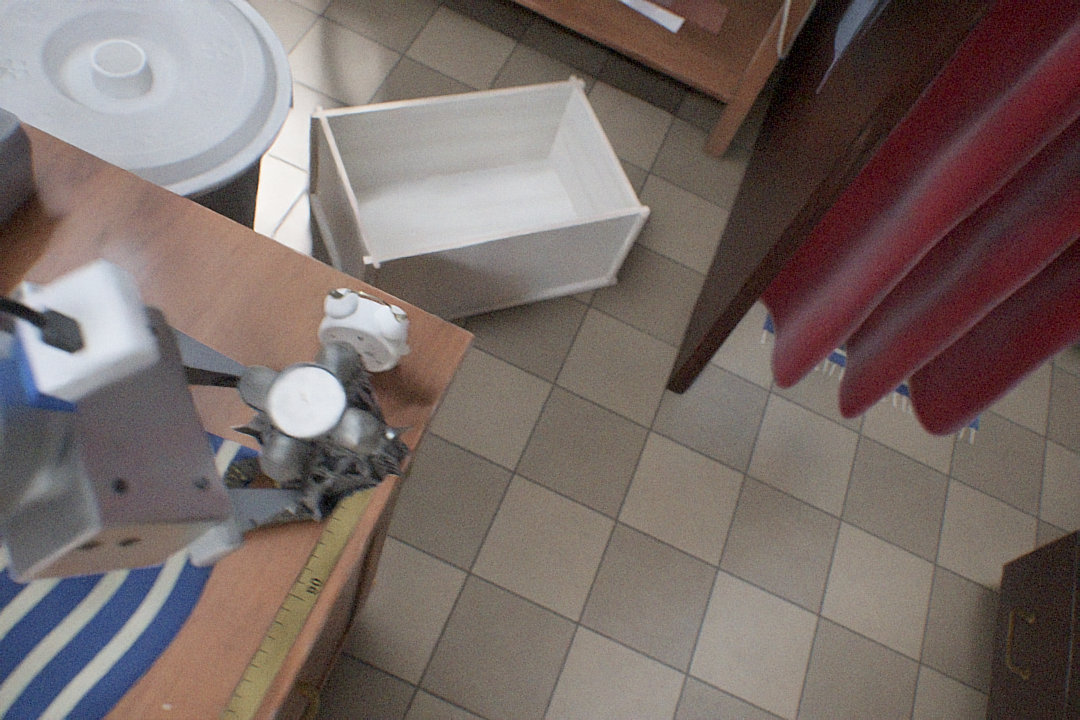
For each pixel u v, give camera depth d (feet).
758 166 6.630
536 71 7.171
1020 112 3.577
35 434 1.119
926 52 3.678
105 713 1.909
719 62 6.889
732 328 5.394
